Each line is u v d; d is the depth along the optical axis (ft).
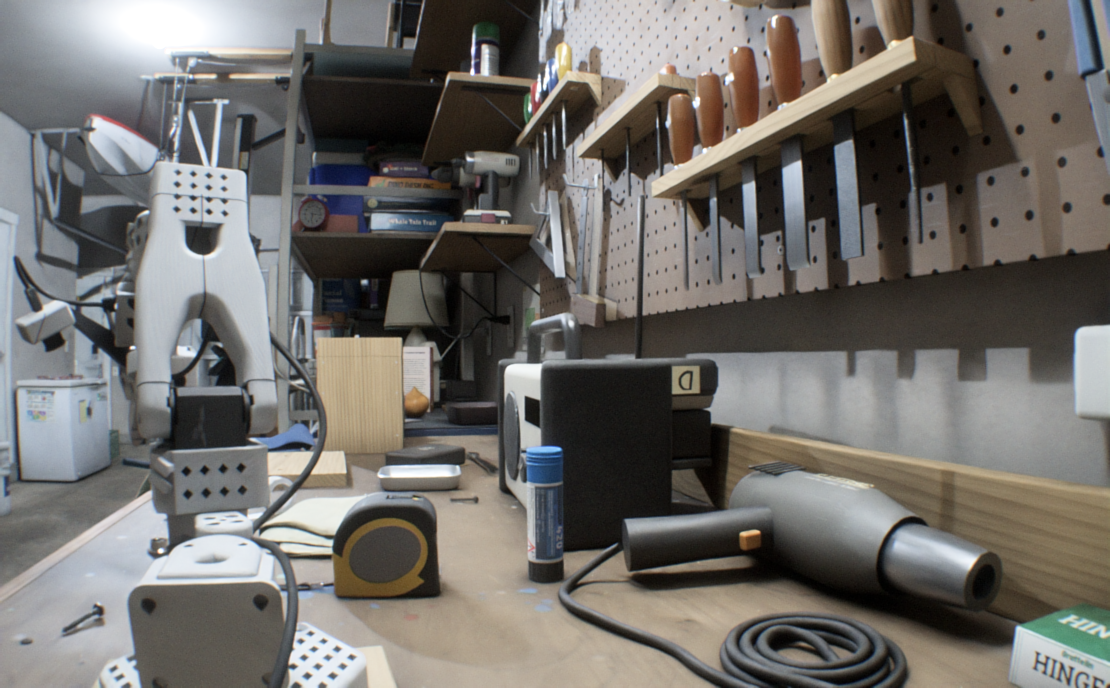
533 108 3.993
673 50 2.438
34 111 13.859
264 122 16.838
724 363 2.408
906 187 1.337
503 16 5.317
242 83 14.110
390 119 8.133
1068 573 0.921
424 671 0.990
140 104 14.560
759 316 2.184
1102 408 0.929
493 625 1.194
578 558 1.631
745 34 1.941
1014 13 1.007
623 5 2.922
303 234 6.686
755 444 1.934
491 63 4.886
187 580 0.601
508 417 2.277
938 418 1.423
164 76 12.980
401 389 3.456
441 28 5.494
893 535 1.138
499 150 6.135
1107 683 0.639
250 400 0.922
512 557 1.640
